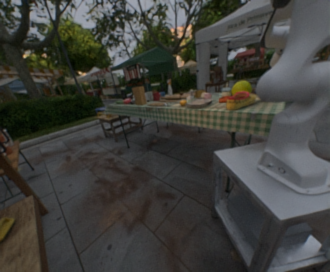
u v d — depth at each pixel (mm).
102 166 1716
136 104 1518
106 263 762
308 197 405
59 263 794
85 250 839
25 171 1873
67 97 3914
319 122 2019
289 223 372
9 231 768
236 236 671
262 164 542
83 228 976
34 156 2316
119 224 966
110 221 997
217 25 3535
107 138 2639
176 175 1365
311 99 392
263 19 2926
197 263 707
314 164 421
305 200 397
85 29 20986
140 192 1220
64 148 2465
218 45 4961
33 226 779
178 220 933
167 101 1418
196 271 679
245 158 619
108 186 1354
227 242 774
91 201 1202
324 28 325
